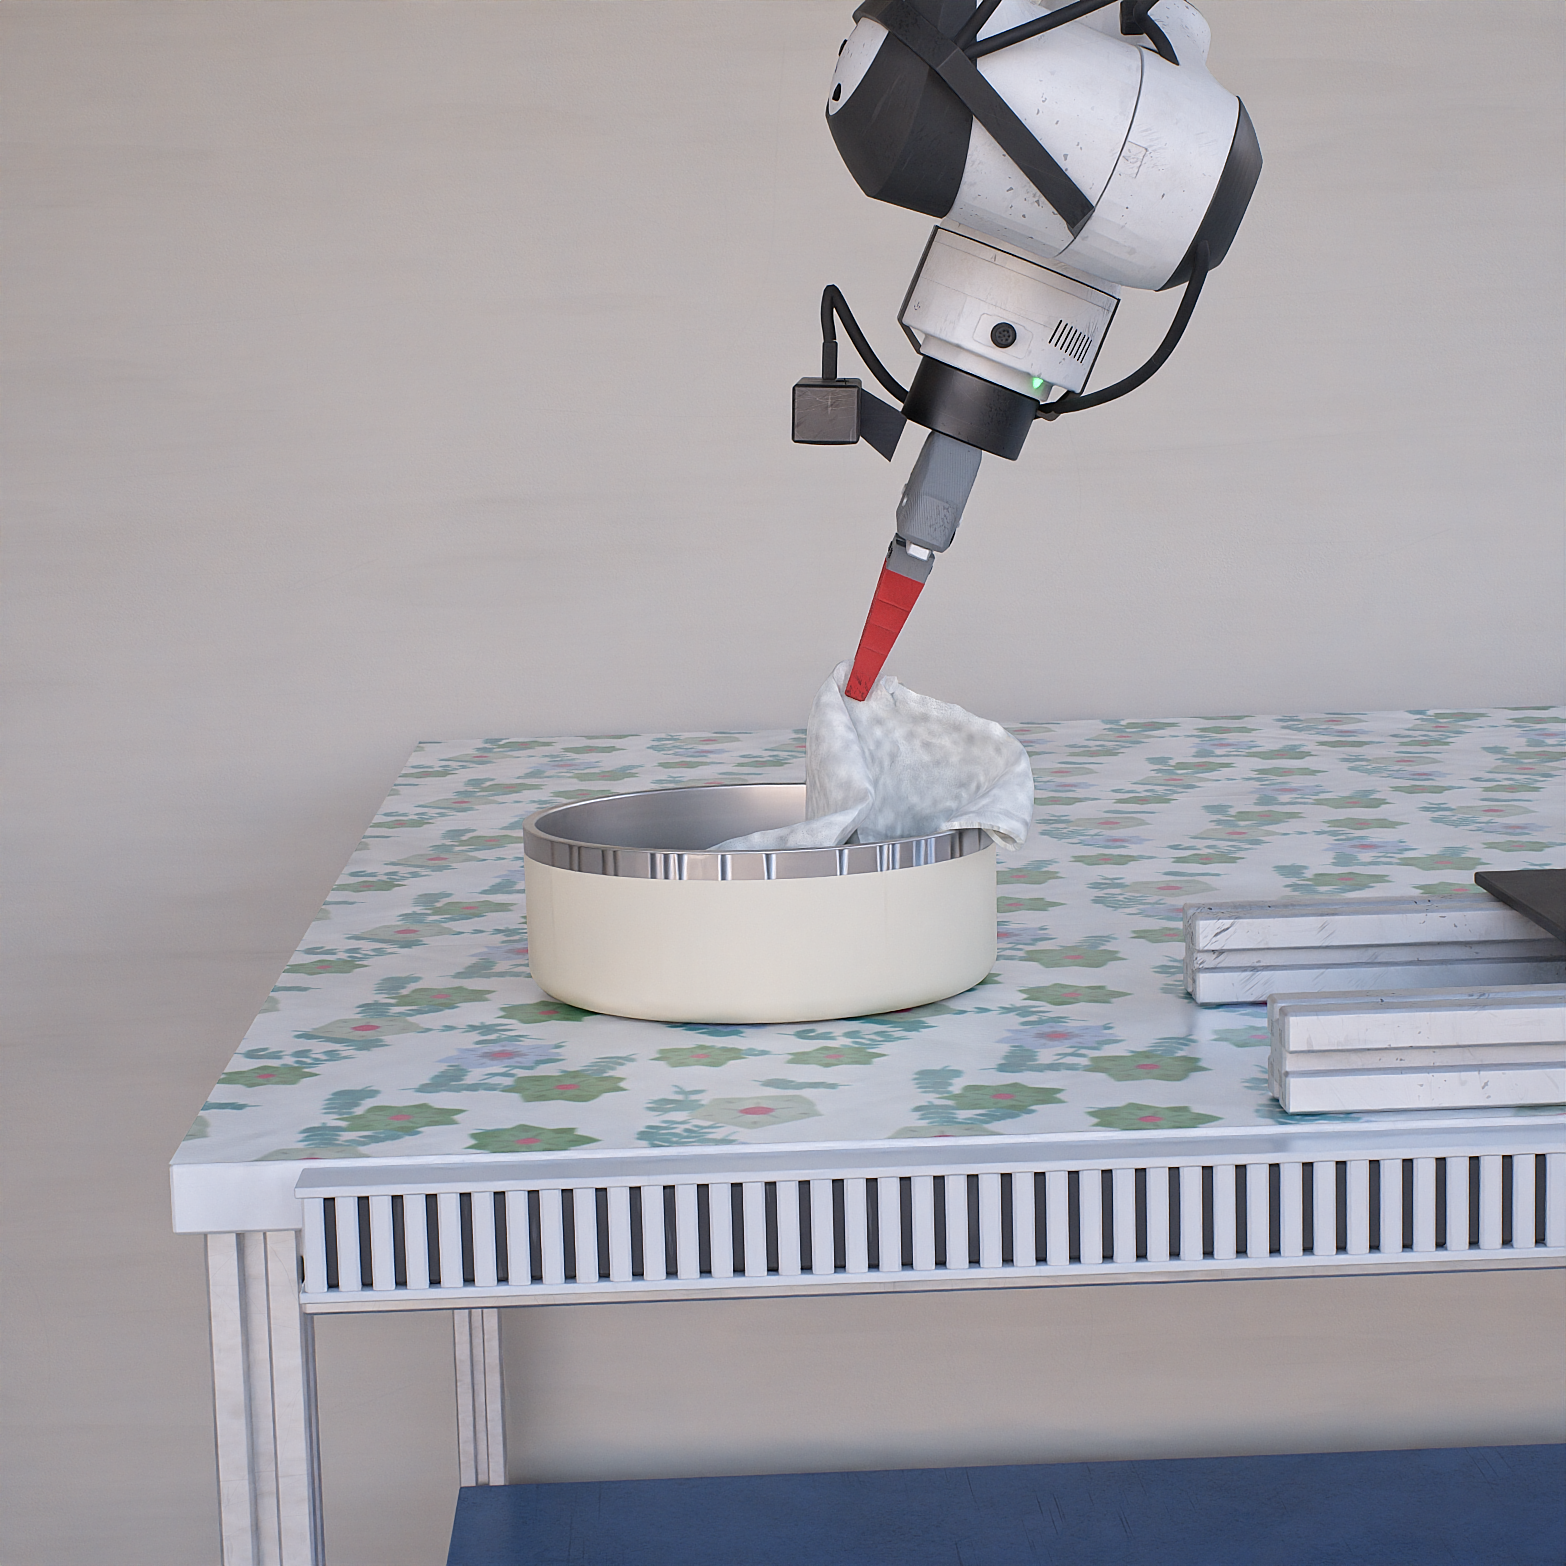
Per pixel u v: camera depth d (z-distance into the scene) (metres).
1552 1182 1.206
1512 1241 1.211
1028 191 1.340
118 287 2.509
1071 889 1.759
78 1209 2.607
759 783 1.624
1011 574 2.558
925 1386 2.646
